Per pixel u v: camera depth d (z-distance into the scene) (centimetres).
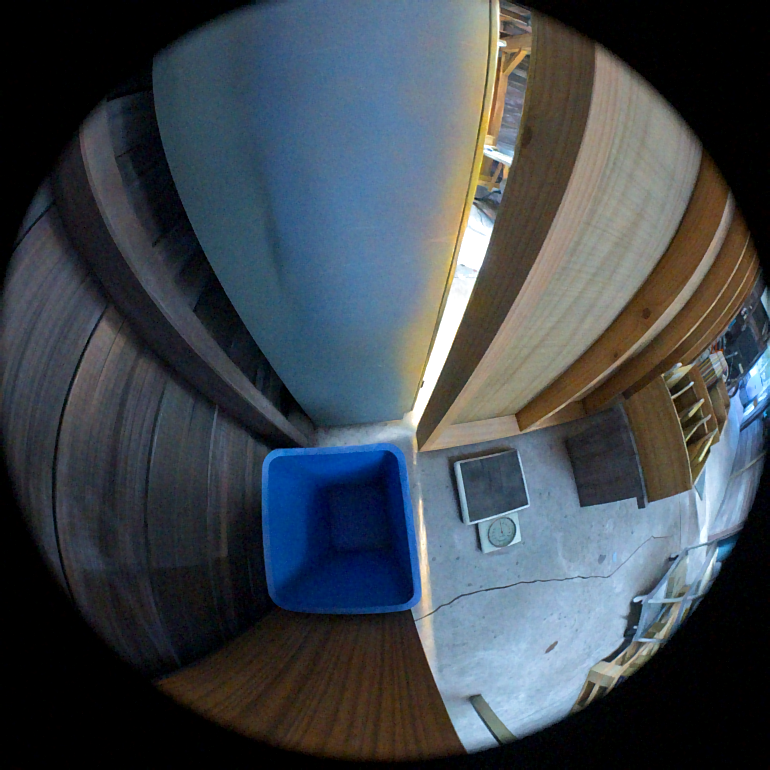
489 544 71.5
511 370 60.0
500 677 33.1
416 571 34.6
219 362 36.5
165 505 24.6
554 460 90.8
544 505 80.5
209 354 33.5
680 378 41.9
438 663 44.5
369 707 6.2
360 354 57.4
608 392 82.4
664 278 24.4
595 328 45.7
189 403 37.4
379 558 63.1
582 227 23.1
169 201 25.3
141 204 18.5
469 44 6.6
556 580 60.3
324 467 57.3
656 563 42.4
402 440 97.7
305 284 37.7
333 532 77.5
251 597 36.7
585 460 79.6
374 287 40.3
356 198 26.2
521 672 32.0
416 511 82.7
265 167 20.0
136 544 14.9
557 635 41.5
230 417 52.5
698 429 31.4
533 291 23.5
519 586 62.3
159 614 10.6
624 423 53.0
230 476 47.5
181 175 16.4
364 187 25.0
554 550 68.7
